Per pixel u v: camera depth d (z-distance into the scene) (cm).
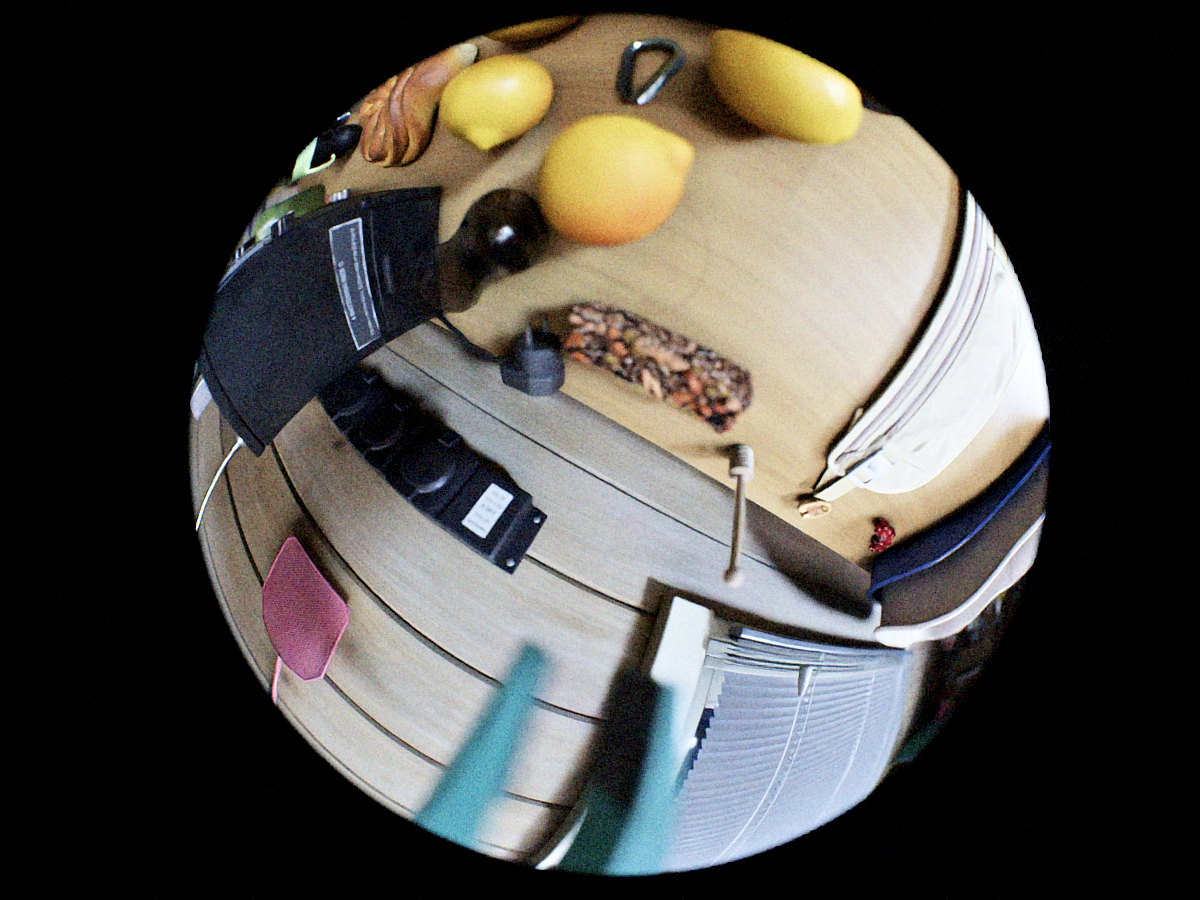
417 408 23.7
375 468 15.0
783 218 7.5
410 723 7.1
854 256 6.9
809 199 6.1
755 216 8.0
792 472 18.0
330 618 8.3
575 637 17.4
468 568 17.6
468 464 18.7
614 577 21.8
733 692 14.1
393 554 15.2
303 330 6.6
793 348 11.9
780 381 13.6
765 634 17.4
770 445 17.2
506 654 14.7
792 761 8.1
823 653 17.2
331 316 8.4
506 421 27.8
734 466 16.9
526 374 16.4
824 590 29.9
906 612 11.9
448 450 17.9
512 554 19.2
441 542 17.8
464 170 8.9
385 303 12.3
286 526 9.7
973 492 8.2
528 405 30.0
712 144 5.9
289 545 8.7
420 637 12.6
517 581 18.6
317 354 8.5
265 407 5.2
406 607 13.4
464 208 11.4
